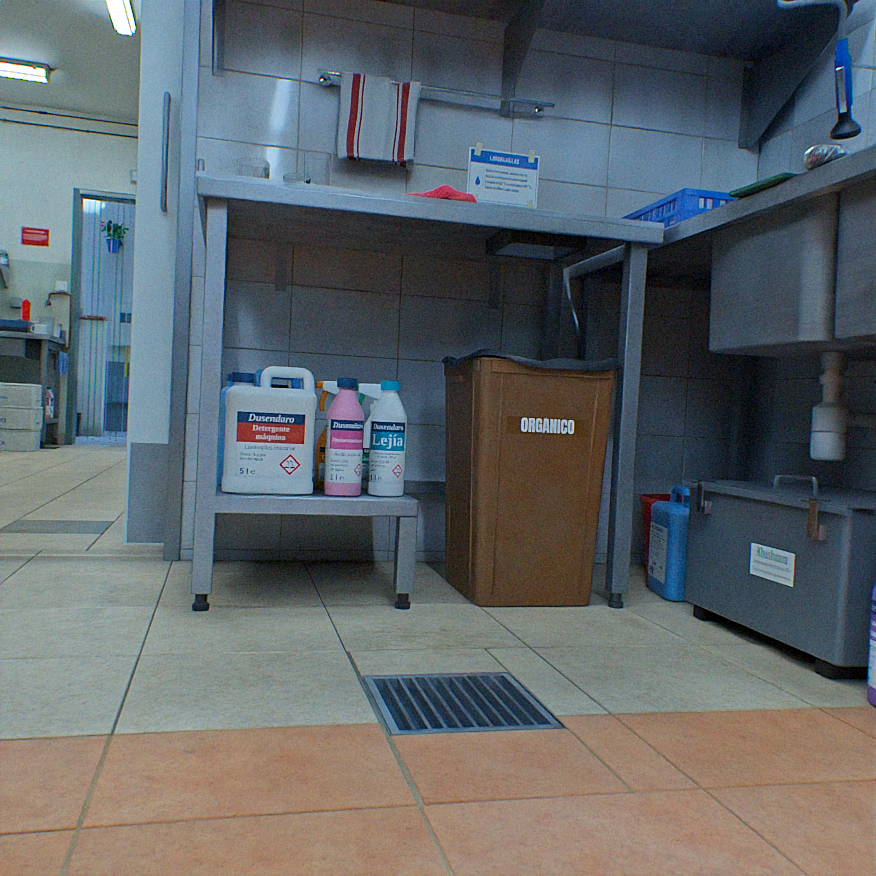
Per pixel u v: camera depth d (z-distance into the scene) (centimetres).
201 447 170.8
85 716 113.7
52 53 591.8
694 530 189.3
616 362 190.4
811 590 151.5
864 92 219.6
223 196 167.0
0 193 698.3
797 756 112.5
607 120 249.5
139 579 200.1
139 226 235.6
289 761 102.3
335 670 138.1
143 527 238.8
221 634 156.3
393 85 228.9
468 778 100.0
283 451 178.8
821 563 149.3
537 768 103.8
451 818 90.1
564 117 246.3
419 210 176.2
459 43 238.2
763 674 148.8
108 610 170.0
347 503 178.2
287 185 169.8
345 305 233.5
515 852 83.8
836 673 148.1
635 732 117.8
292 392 179.0
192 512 226.0
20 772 96.4
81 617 163.8
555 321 240.4
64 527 272.7
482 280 242.4
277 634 158.0
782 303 163.5
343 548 236.0
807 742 117.7
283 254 228.3
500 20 239.6
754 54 254.2
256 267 227.5
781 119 251.9
